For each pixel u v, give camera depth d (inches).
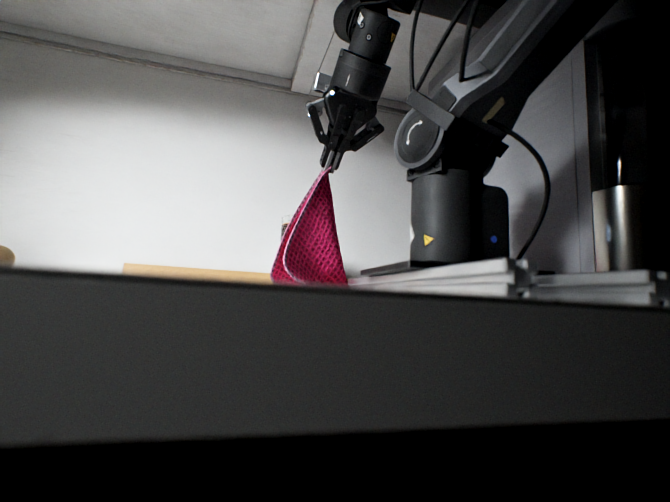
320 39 25.37
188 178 29.11
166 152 28.91
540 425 7.44
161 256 27.87
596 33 15.00
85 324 3.18
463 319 4.17
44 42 27.55
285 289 3.69
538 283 10.61
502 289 7.01
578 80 15.49
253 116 31.16
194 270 28.09
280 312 3.64
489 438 7.10
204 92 30.30
